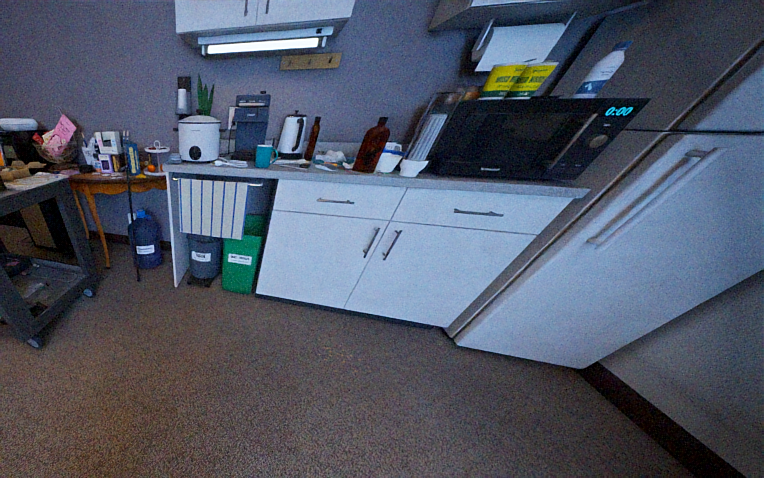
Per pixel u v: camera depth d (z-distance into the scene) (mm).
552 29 918
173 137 1701
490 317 1172
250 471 884
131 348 1347
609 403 1093
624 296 964
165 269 2032
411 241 1141
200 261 1769
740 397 823
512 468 892
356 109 1332
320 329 1467
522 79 870
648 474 877
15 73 1763
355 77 1261
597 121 800
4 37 1643
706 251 823
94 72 1607
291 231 1285
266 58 1318
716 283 863
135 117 1697
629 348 1075
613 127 797
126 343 1377
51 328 1473
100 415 1048
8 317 1085
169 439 971
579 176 924
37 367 1246
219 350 1336
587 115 798
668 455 926
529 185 891
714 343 884
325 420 1031
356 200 1108
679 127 715
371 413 1056
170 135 1699
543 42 937
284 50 1279
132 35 1432
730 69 651
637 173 780
